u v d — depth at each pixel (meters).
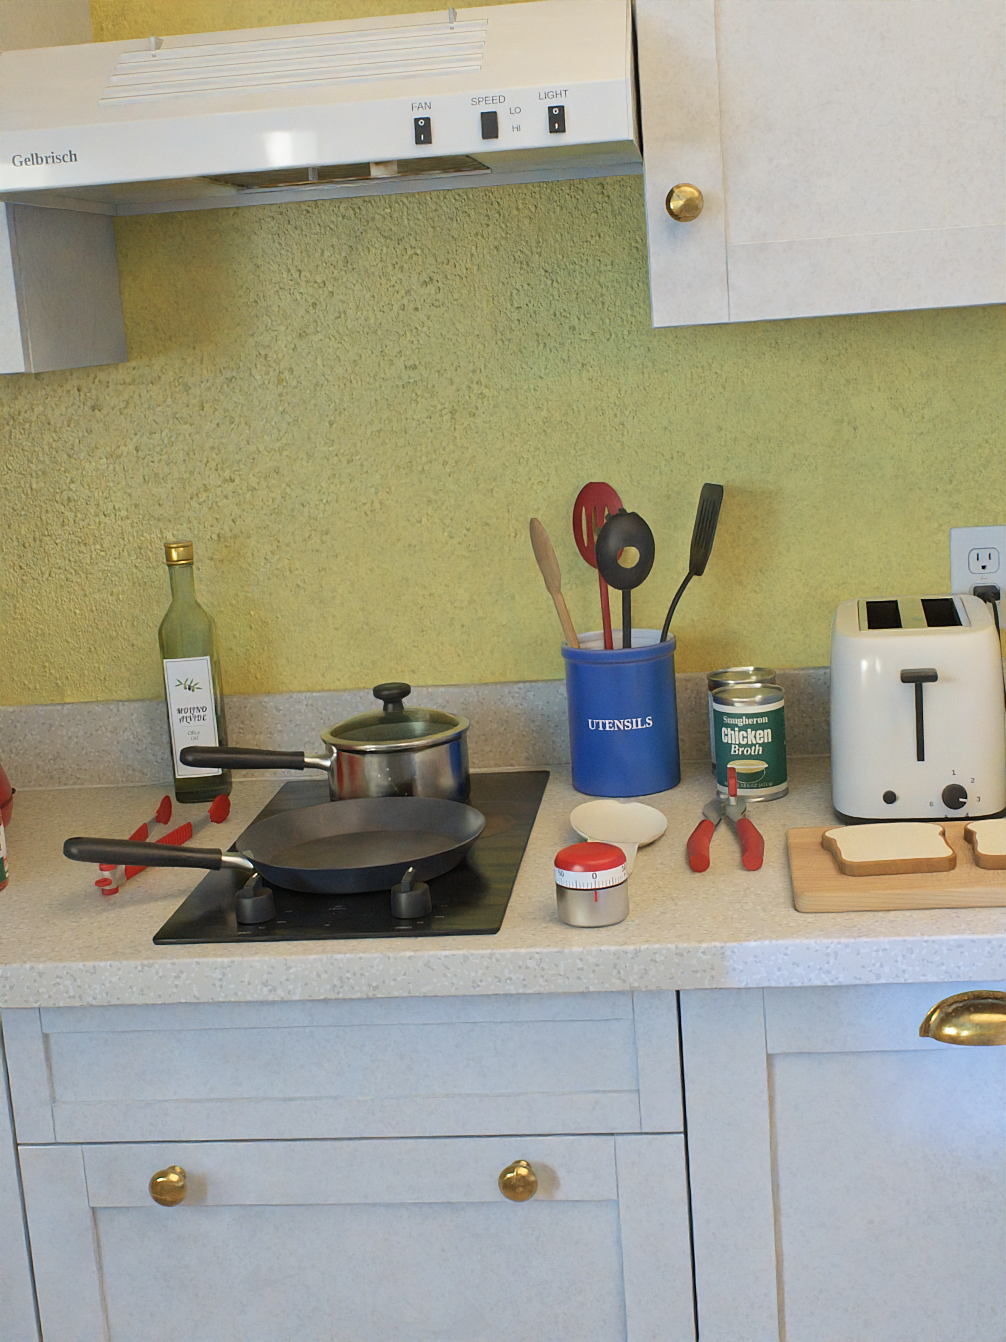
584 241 2.005
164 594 2.137
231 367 2.075
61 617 2.156
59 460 2.119
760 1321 1.603
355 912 1.625
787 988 1.540
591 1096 1.581
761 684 1.946
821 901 1.550
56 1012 1.621
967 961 1.479
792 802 1.893
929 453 2.010
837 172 1.662
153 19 2.009
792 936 1.503
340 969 1.540
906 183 1.658
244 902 1.612
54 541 2.139
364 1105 1.606
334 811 1.867
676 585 2.069
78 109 1.619
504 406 2.050
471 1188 1.610
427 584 2.100
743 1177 1.578
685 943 1.505
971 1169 1.562
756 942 1.497
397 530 2.092
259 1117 1.619
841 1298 1.599
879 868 1.581
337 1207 1.637
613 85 1.538
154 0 2.005
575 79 1.545
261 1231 1.650
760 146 1.665
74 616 2.154
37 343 1.806
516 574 2.086
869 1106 1.561
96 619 2.152
